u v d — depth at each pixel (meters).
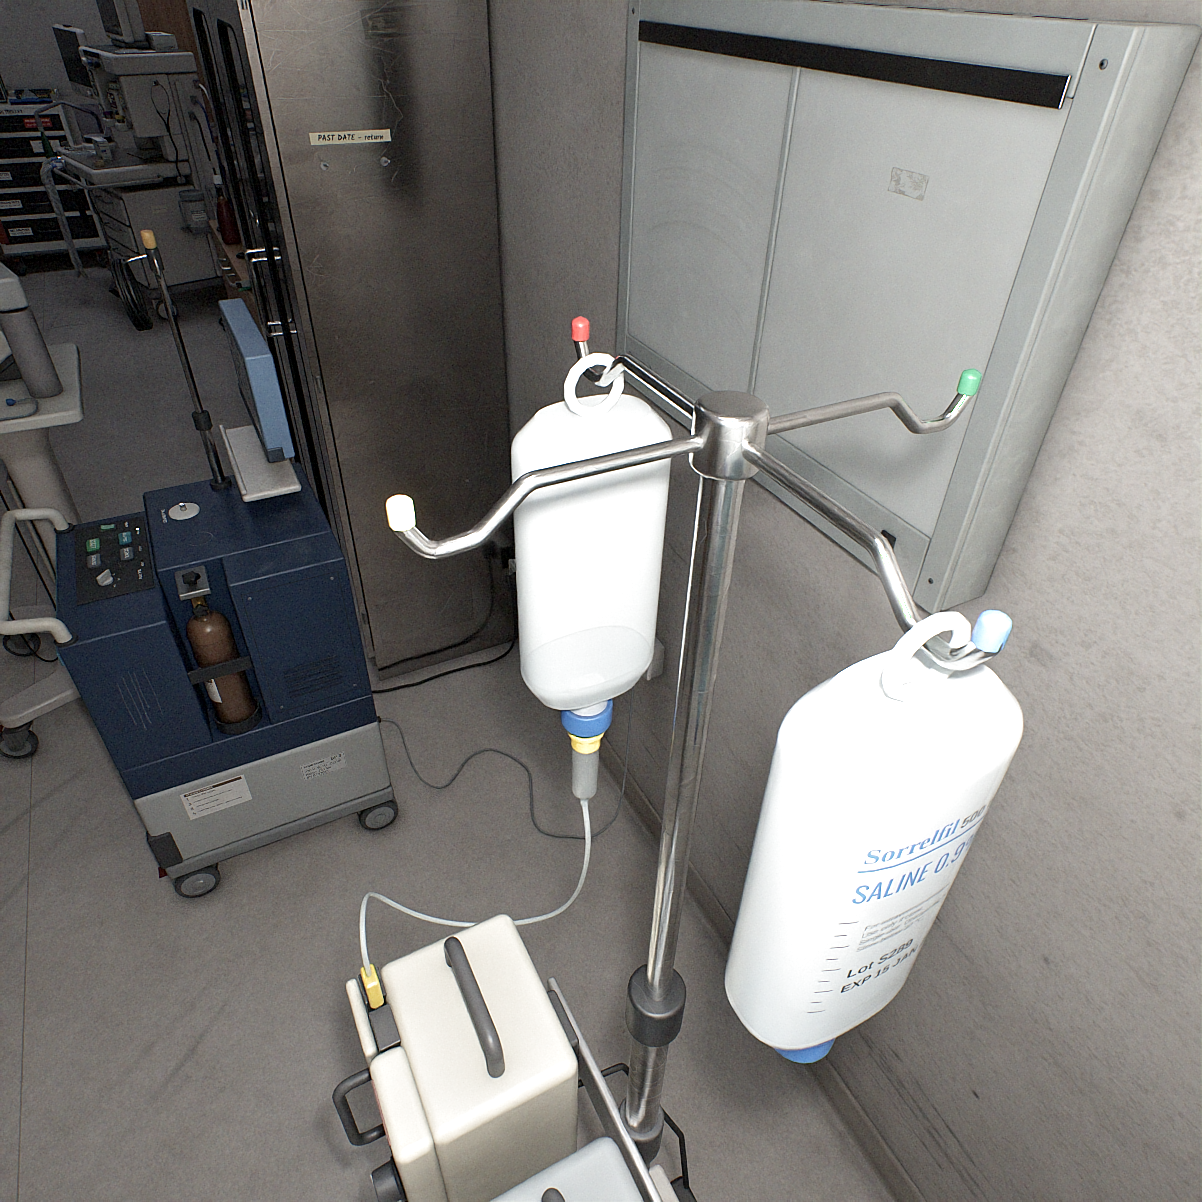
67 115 5.748
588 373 0.365
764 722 1.523
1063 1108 1.102
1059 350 0.789
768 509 1.335
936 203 0.812
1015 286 0.756
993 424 0.815
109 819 2.193
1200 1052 0.896
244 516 1.757
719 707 1.664
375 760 1.997
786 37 0.923
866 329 0.936
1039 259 0.729
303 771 1.909
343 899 2.023
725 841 1.804
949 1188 1.390
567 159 1.626
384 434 2.174
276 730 1.810
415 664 2.662
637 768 2.158
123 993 1.831
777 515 1.318
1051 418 0.847
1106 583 0.847
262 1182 1.557
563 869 2.104
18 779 2.292
